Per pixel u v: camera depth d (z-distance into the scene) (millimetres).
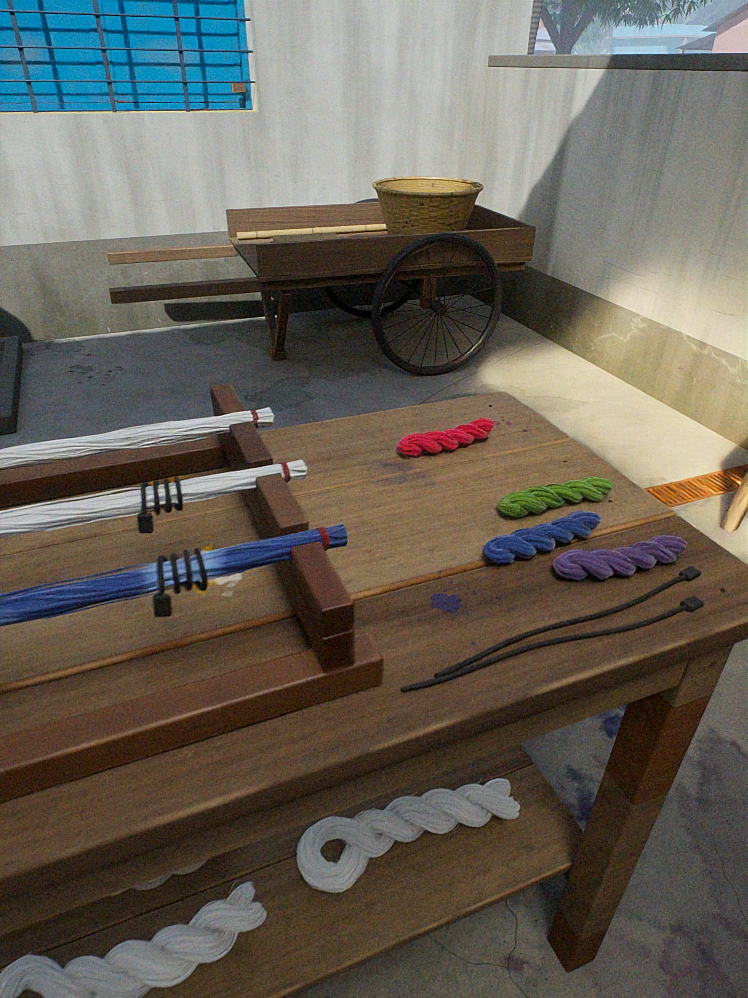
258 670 478
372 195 3510
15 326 3191
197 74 3114
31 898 449
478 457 806
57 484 708
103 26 2891
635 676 549
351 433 852
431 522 688
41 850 398
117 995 763
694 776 1302
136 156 3015
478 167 3647
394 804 958
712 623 568
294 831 970
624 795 776
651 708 698
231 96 3209
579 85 2822
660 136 2492
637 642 549
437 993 992
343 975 1010
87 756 429
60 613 458
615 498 731
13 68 2853
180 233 3252
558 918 1000
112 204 3078
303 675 475
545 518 697
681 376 2632
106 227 3118
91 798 426
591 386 2887
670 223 2530
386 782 542
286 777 442
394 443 831
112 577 465
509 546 622
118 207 3094
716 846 1185
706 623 568
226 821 439
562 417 2628
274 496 556
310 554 491
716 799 1261
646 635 555
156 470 743
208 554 486
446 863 934
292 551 495
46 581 602
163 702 453
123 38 2941
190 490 568
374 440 837
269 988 805
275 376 2934
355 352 3191
